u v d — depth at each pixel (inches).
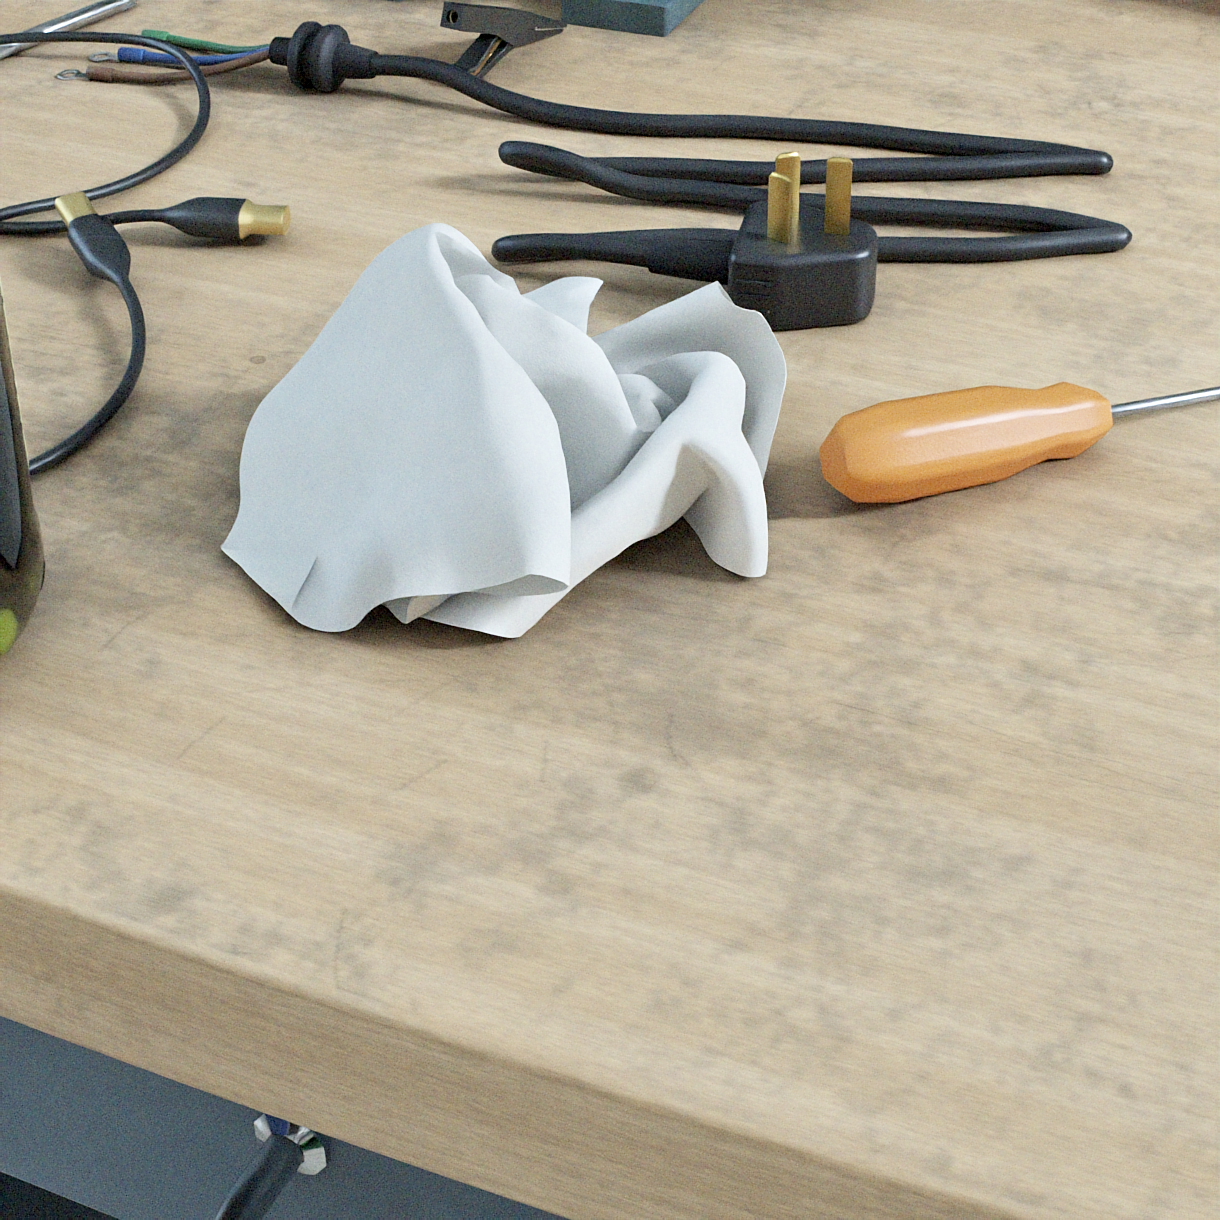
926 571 20.08
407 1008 15.75
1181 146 27.63
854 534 20.56
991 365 23.09
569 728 18.29
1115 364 23.12
